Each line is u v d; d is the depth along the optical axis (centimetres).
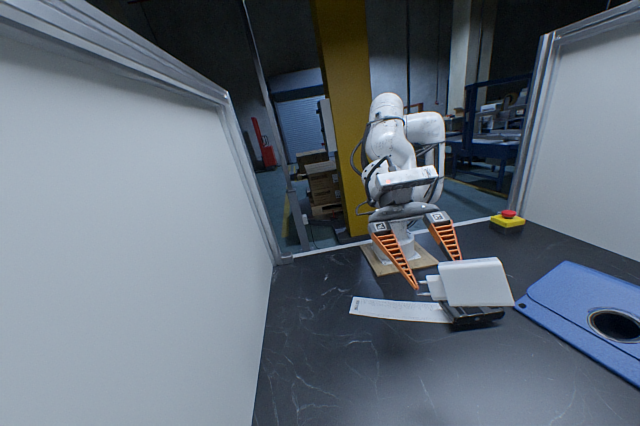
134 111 28.0
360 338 50.9
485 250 72.5
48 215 16.2
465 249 74.7
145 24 652.9
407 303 57.7
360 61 165.3
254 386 43.9
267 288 70.0
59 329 15.3
